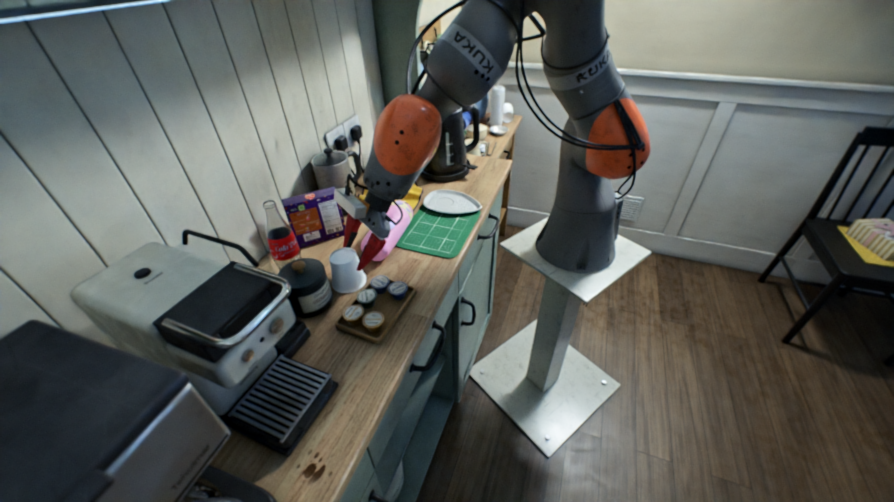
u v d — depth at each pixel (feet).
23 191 1.662
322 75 3.302
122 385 0.952
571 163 3.294
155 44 2.029
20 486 0.776
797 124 5.555
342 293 2.753
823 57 5.037
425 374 4.066
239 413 1.963
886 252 4.996
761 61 5.285
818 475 4.396
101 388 0.947
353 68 3.694
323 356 2.332
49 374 0.982
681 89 5.770
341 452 1.886
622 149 2.697
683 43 5.470
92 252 1.956
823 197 5.633
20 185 1.649
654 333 6.030
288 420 1.949
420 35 2.908
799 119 5.512
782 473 4.421
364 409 2.058
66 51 1.699
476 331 5.171
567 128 3.150
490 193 3.808
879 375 5.371
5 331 1.703
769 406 5.053
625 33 5.642
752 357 5.646
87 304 1.618
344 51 3.514
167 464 0.985
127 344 1.745
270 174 2.979
